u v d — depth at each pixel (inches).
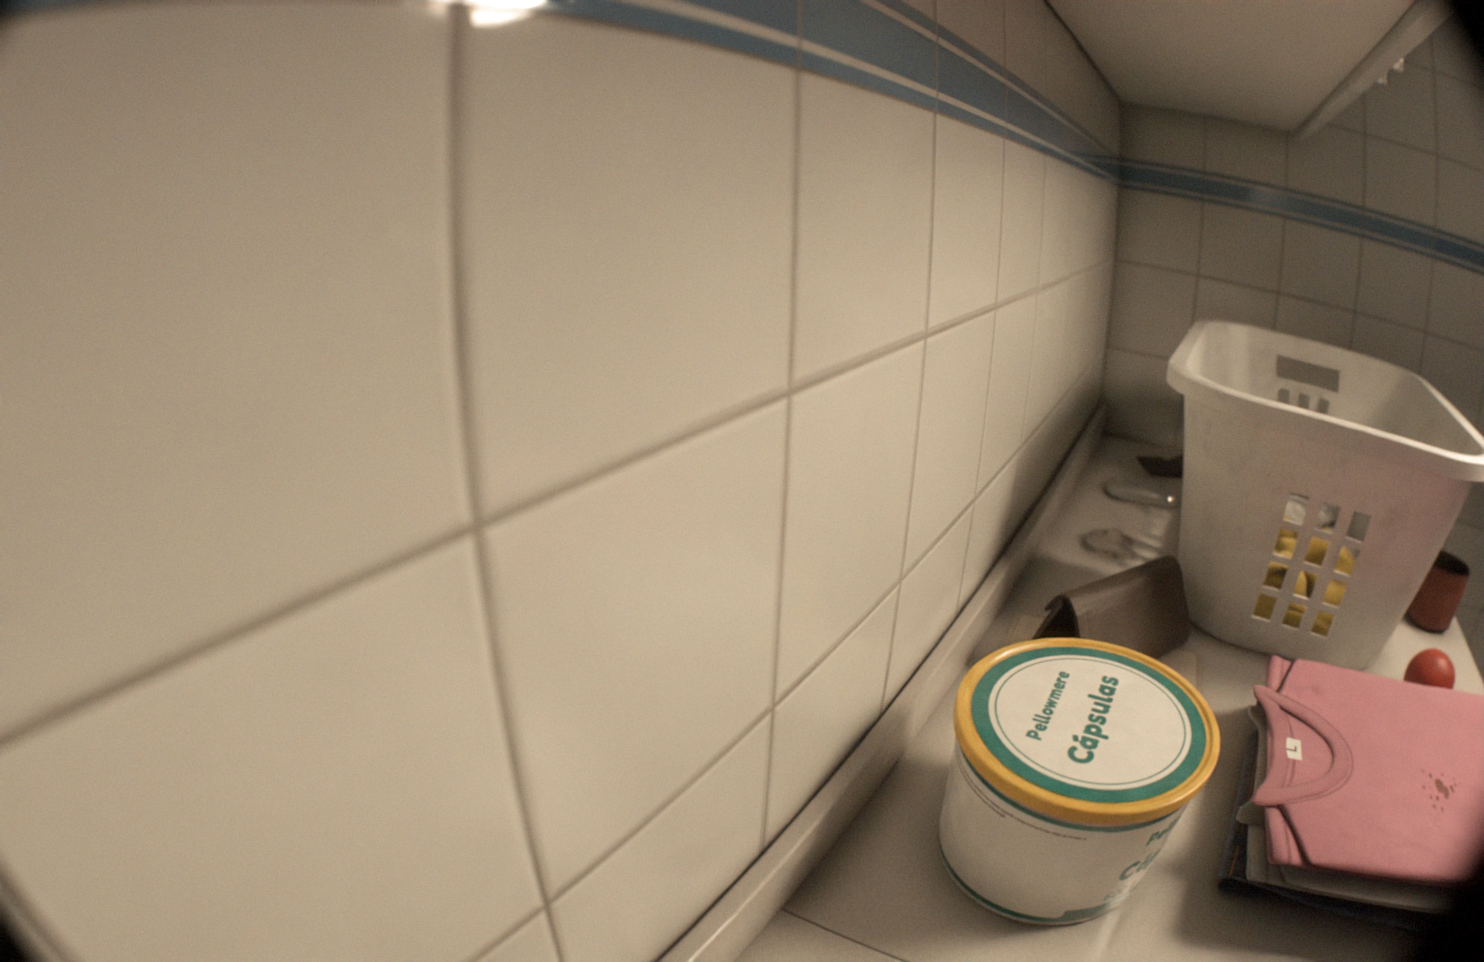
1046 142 23.68
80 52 3.10
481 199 6.48
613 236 8.01
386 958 6.93
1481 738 13.11
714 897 13.87
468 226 6.44
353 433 5.93
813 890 16.11
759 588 12.40
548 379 7.70
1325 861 11.45
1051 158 24.76
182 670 4.80
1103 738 14.71
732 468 10.96
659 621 10.24
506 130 6.49
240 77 4.25
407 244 5.96
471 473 7.11
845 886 16.19
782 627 13.44
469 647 7.48
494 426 7.24
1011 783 13.67
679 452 9.83
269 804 5.59
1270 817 13.54
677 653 10.78
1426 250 31.38
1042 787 13.51
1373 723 15.59
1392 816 11.97
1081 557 32.03
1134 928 13.71
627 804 10.51
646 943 11.98
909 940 14.47
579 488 8.43
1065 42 25.23
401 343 6.15
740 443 11.00
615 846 10.48
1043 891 13.94
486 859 8.18
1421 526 17.87
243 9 4.05
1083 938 13.77
